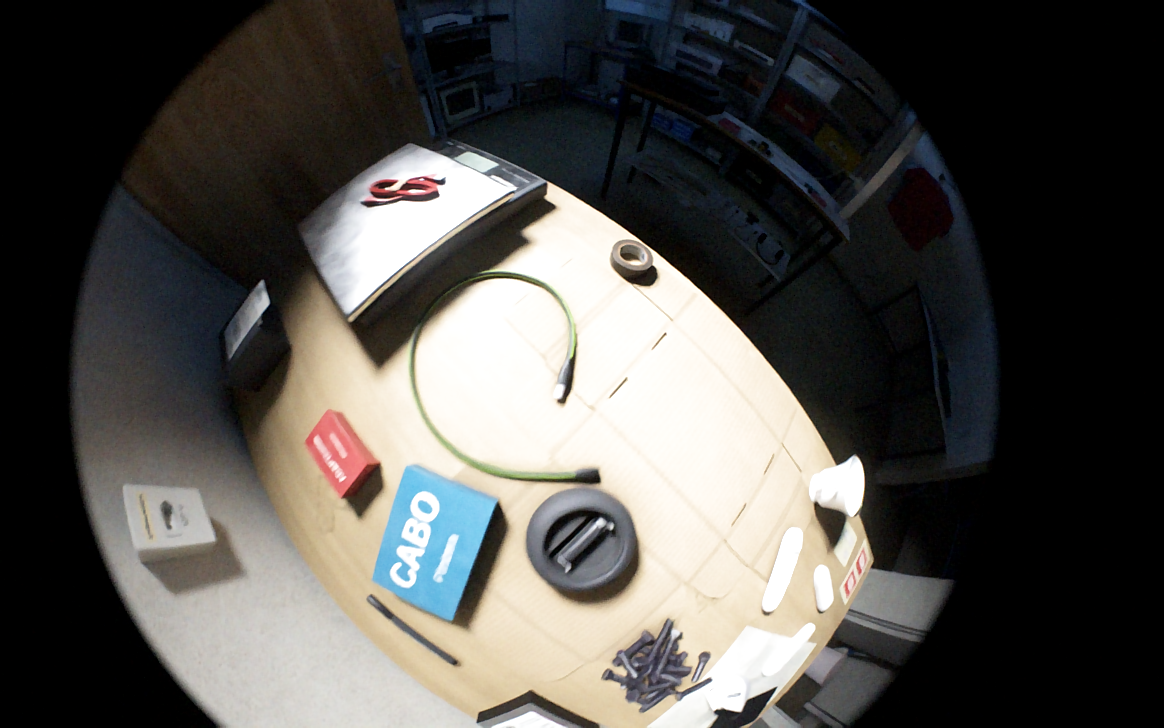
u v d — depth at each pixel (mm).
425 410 293
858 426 1079
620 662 197
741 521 252
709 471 270
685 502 262
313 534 251
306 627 162
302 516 256
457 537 229
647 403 291
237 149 216
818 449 271
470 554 225
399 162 326
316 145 408
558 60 1709
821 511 246
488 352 309
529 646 221
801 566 226
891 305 997
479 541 229
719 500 261
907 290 720
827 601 179
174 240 185
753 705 138
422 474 244
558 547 238
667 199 1488
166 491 84
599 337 310
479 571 247
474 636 224
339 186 577
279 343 288
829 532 234
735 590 230
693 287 333
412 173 314
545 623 230
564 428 285
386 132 544
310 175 468
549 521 221
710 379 297
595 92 1727
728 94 1075
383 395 297
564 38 1397
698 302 323
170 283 184
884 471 875
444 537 229
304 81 214
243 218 374
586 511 233
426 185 291
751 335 1236
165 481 96
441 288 331
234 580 122
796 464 267
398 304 327
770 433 278
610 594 238
